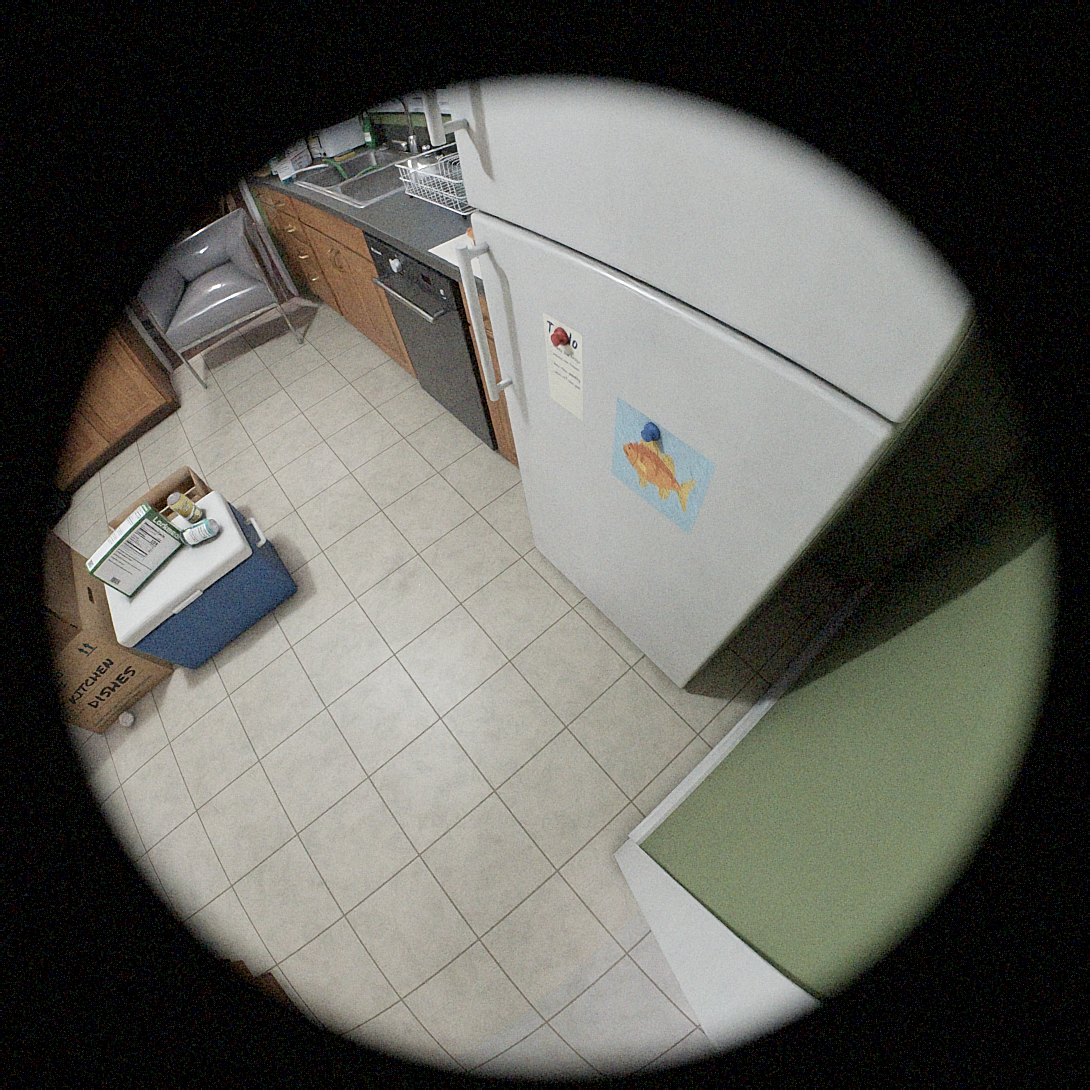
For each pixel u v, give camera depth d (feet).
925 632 2.139
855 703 2.260
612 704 4.838
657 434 2.313
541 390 3.001
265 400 7.690
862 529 4.585
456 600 5.547
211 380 8.211
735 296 1.479
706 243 1.420
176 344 7.122
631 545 3.441
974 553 2.334
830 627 4.788
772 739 3.203
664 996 3.549
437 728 4.847
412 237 4.095
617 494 3.102
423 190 4.726
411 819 4.431
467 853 4.255
